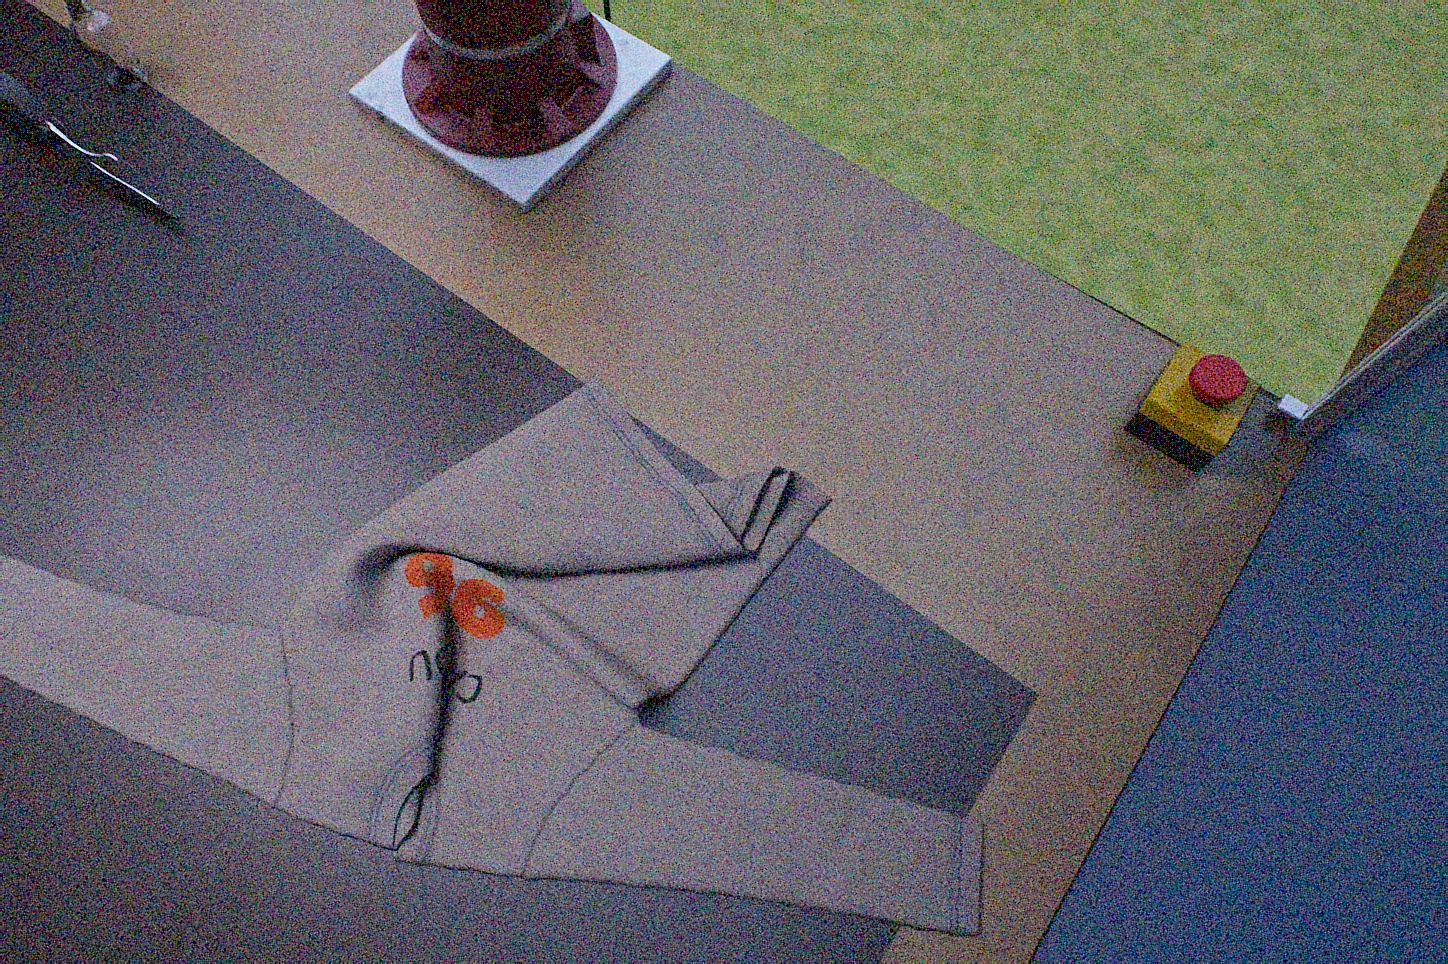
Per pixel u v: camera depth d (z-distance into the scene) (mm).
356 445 815
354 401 831
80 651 739
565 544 752
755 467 811
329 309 868
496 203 918
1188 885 512
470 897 677
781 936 669
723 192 925
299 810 694
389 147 944
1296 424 820
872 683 739
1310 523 697
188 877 681
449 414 827
